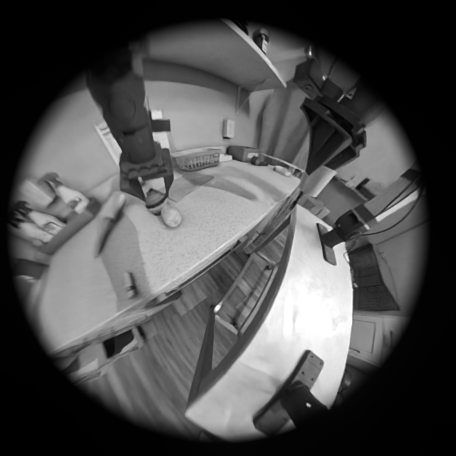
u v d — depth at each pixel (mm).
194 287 837
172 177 139
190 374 293
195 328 590
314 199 1255
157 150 107
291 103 211
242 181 310
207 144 452
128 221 188
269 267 886
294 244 219
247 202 231
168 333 526
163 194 188
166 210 142
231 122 362
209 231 173
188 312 680
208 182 296
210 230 175
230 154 538
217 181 302
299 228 256
